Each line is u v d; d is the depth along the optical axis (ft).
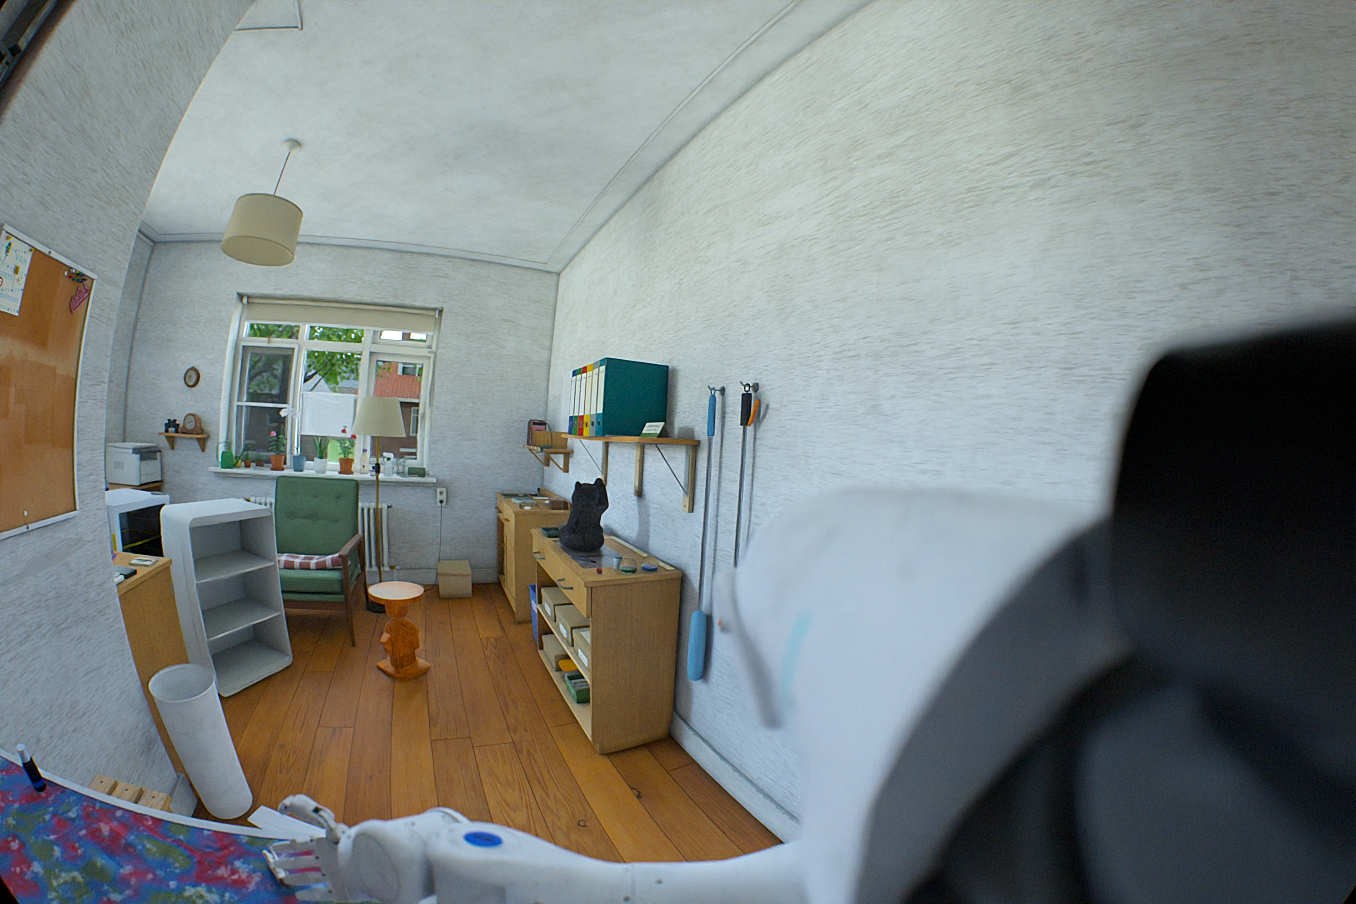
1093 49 1.356
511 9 3.256
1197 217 1.143
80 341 1.246
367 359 10.235
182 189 4.441
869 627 0.264
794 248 4.154
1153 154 1.281
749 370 4.729
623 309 7.876
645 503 6.704
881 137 3.139
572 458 10.008
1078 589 0.197
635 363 5.957
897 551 0.300
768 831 3.694
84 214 0.936
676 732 5.496
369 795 3.268
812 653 0.312
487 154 6.278
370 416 8.108
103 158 0.906
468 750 4.636
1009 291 2.339
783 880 0.688
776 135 4.357
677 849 3.431
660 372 6.153
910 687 0.199
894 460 3.156
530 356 12.084
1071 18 1.383
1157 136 1.214
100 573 1.504
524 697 6.233
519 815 3.662
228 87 2.790
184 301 6.660
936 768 0.189
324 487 8.042
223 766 2.093
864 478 3.394
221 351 7.491
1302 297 0.629
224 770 2.085
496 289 11.469
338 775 3.376
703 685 5.125
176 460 6.812
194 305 6.866
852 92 3.352
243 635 5.071
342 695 4.997
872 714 0.215
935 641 0.205
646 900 0.639
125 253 1.617
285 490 7.510
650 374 6.075
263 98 3.365
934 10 2.363
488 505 11.598
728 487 4.955
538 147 6.225
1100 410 1.842
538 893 0.599
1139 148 1.352
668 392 6.251
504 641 8.155
